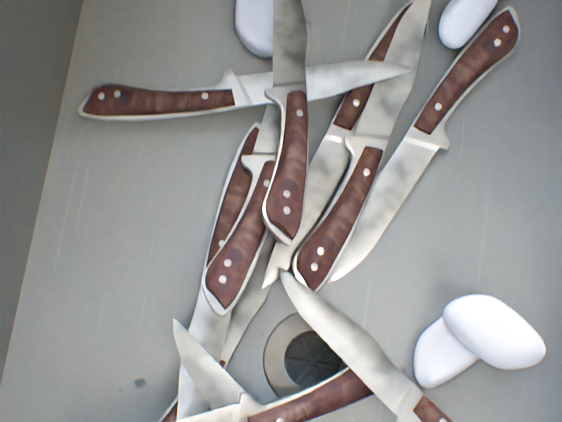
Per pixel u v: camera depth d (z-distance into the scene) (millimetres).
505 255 589
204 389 547
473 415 566
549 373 570
